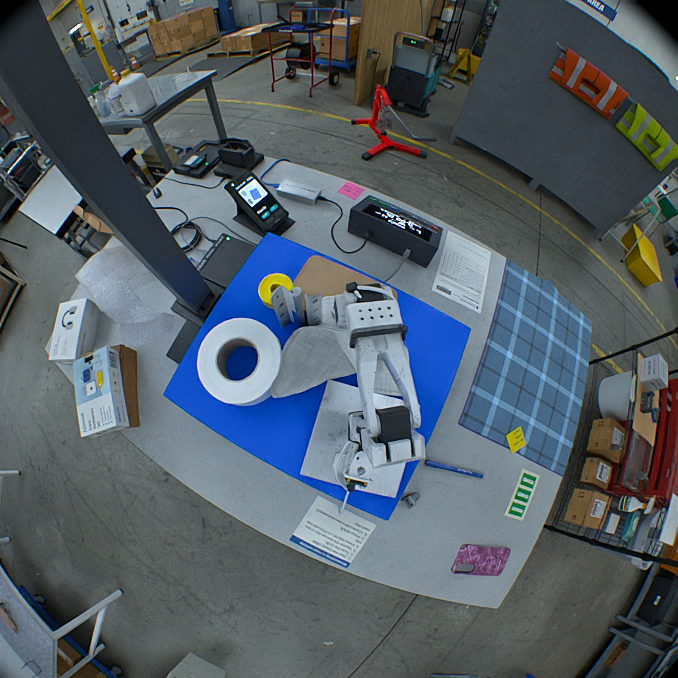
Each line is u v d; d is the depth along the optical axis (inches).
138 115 33.63
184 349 22.10
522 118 54.77
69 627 19.88
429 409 20.57
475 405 22.91
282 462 19.38
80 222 38.42
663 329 65.51
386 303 11.34
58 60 2.54
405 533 20.09
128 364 21.65
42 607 30.22
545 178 68.93
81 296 24.91
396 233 23.66
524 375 23.70
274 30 56.79
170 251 15.67
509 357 24.12
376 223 23.72
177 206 28.01
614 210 57.48
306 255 23.64
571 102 38.36
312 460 19.00
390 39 66.12
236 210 27.69
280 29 56.06
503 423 22.50
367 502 18.75
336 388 20.33
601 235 69.99
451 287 25.79
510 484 21.07
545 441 22.03
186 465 21.07
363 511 20.60
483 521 20.22
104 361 18.73
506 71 42.97
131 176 9.79
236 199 23.40
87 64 83.66
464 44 105.16
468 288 25.85
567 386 23.49
